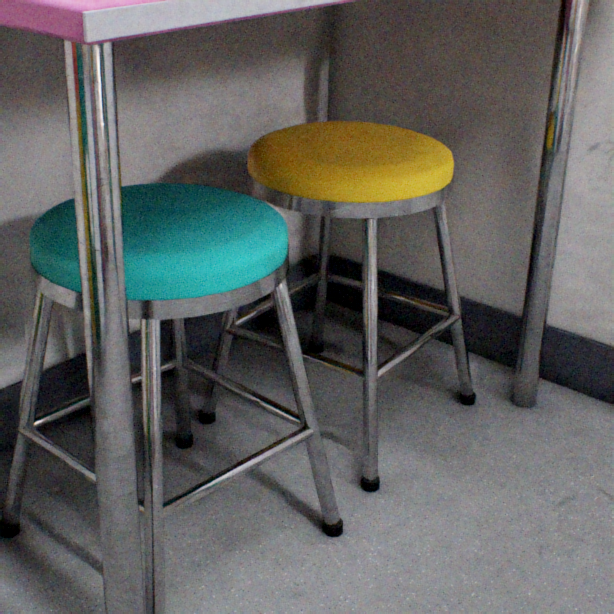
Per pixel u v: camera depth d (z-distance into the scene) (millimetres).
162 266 1077
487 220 1779
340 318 2001
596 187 1628
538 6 1598
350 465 1539
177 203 1233
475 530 1403
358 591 1285
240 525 1401
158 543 1150
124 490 987
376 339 1436
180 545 1359
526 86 1653
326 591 1283
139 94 1568
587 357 1725
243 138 1777
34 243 1143
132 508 1002
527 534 1397
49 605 1249
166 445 1577
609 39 1541
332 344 1899
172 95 1621
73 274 1088
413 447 1588
